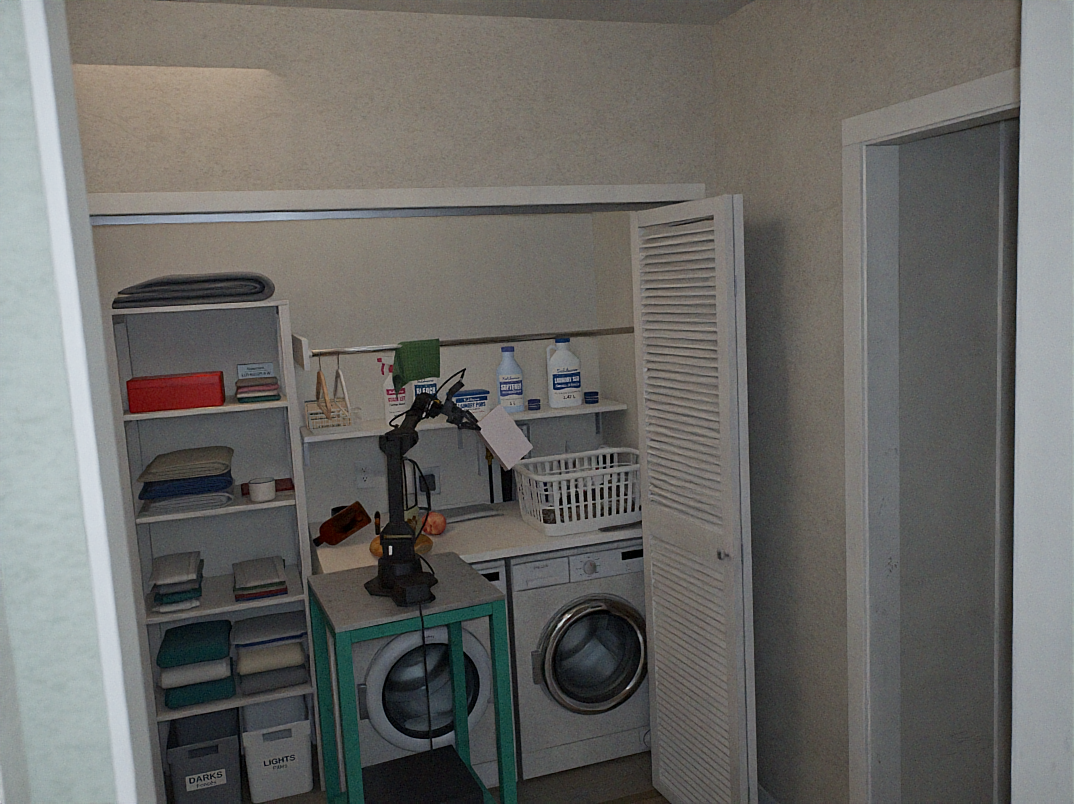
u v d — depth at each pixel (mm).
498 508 3607
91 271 700
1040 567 1041
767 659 2875
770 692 2876
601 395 3878
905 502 2389
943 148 2311
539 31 2672
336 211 2576
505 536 3196
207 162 2417
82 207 687
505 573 3124
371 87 2533
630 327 3283
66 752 660
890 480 2348
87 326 657
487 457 3697
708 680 2766
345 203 2529
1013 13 1781
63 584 647
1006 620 2527
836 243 2360
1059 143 968
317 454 3526
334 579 2718
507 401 3555
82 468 642
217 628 3256
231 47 2407
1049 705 1047
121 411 2916
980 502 2471
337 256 3474
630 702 3338
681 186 2857
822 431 2490
